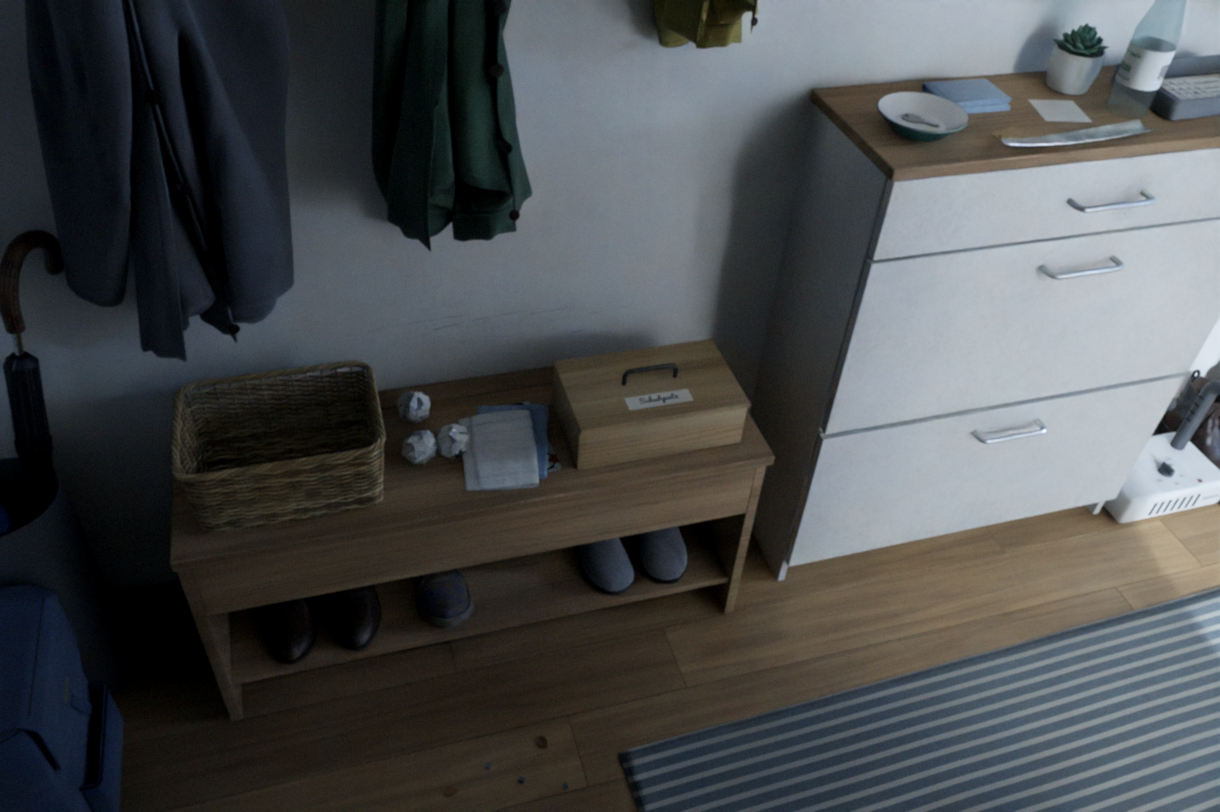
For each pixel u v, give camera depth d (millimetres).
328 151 1435
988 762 1774
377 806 1655
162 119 1198
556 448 1659
